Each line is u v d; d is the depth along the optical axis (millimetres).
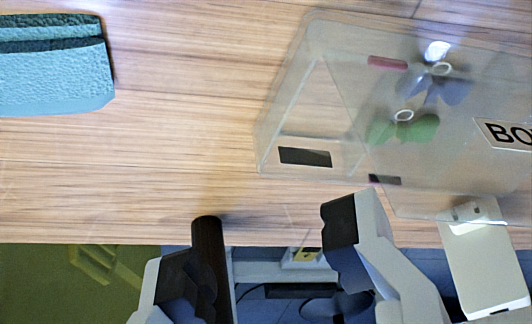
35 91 367
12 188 467
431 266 2937
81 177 467
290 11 363
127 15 351
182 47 375
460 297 536
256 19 365
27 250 1390
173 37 368
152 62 382
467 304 531
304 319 3270
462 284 540
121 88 397
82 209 501
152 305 166
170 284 168
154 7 349
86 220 515
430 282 131
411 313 128
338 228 154
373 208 152
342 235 152
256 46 382
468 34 397
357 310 3171
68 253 1539
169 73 391
